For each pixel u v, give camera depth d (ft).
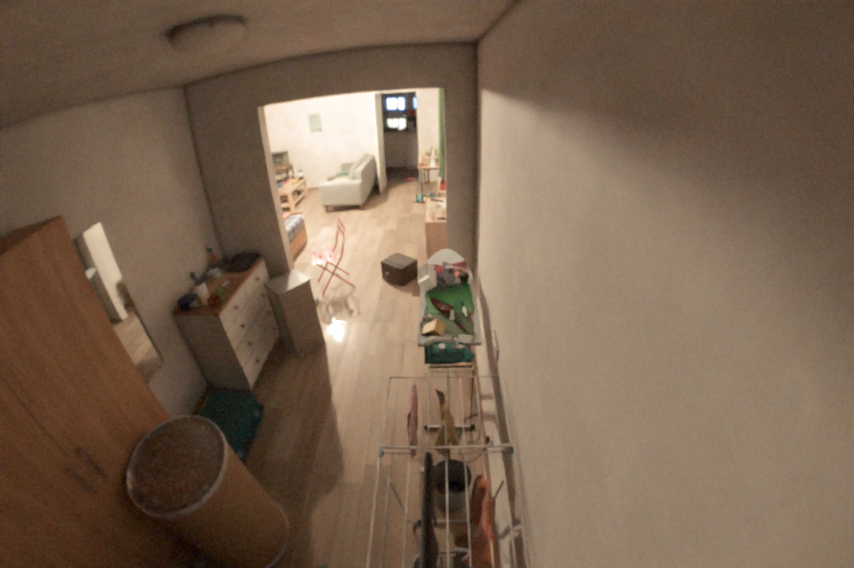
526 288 4.029
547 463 3.023
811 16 0.386
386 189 25.181
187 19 2.342
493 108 5.684
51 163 3.727
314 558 5.356
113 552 2.969
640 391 1.539
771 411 0.710
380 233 18.220
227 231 9.761
